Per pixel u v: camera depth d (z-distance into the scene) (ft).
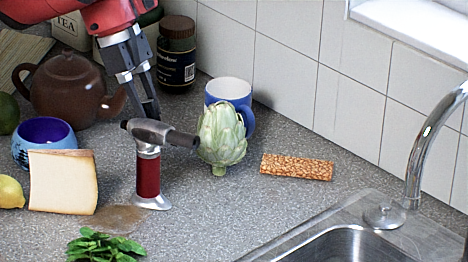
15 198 6.847
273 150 7.502
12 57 8.253
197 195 7.099
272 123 7.749
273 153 7.476
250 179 7.246
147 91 7.133
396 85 7.070
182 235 6.791
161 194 7.013
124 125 6.873
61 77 7.426
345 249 6.968
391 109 7.160
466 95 5.791
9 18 6.726
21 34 8.497
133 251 6.556
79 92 7.414
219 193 7.122
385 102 7.174
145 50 7.050
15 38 8.448
